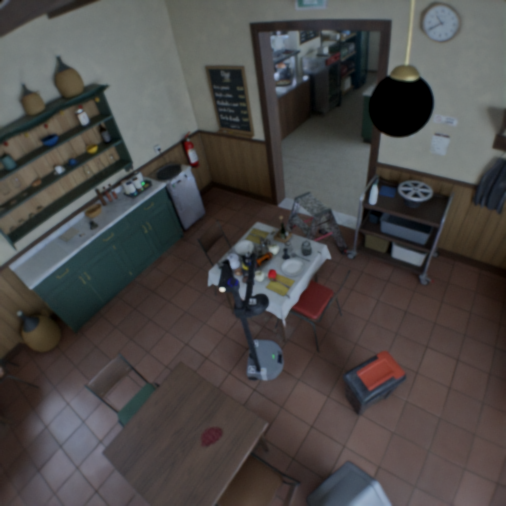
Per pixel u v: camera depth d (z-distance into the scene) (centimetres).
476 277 327.1
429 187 292.3
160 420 198.5
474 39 205.9
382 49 252.0
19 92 259.4
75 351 334.9
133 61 341.9
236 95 378.3
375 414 248.8
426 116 111.4
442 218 279.3
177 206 421.1
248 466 196.9
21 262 312.6
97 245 335.6
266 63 335.4
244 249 301.5
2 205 278.8
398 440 231.7
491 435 218.9
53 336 332.0
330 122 653.3
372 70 865.5
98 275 350.0
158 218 395.8
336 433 243.5
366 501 146.0
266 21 294.4
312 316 272.7
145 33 339.5
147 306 366.9
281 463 233.8
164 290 381.2
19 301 327.0
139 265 396.6
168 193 406.5
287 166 547.4
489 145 250.7
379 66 263.9
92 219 350.3
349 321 314.7
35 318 340.0
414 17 221.3
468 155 267.7
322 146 581.7
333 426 247.7
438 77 241.4
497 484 192.4
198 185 504.9
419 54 238.3
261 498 182.3
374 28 244.0
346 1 242.0
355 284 346.4
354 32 682.5
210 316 344.0
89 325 358.5
